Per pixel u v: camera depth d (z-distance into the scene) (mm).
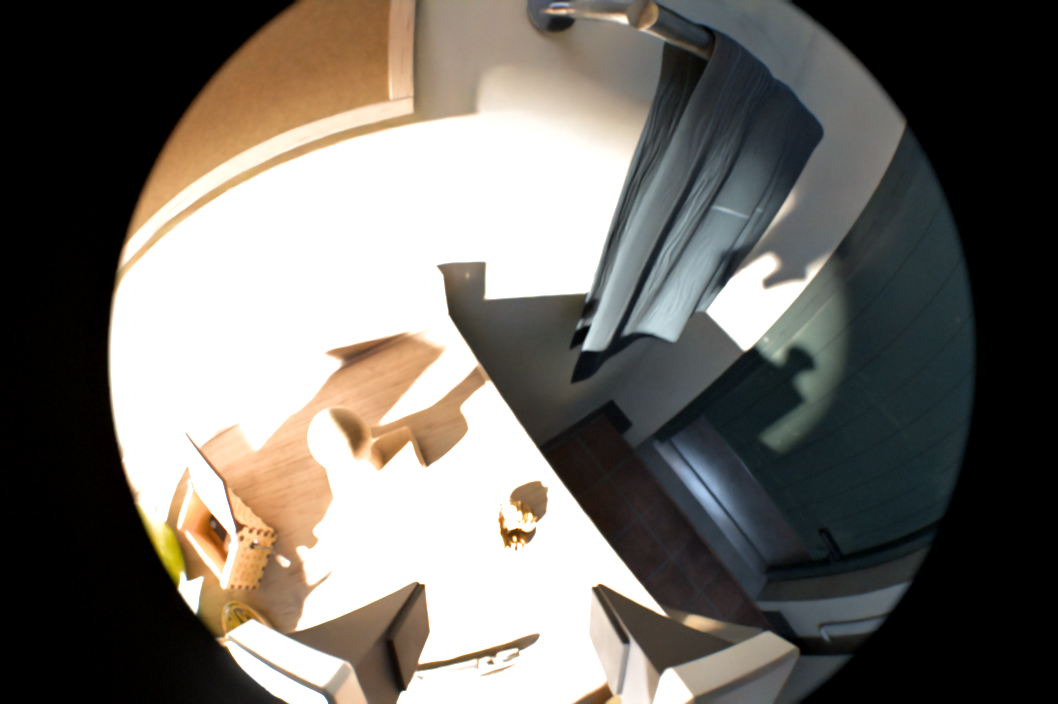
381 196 160
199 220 85
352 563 141
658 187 169
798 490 724
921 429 332
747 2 115
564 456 1136
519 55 130
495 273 280
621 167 259
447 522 168
